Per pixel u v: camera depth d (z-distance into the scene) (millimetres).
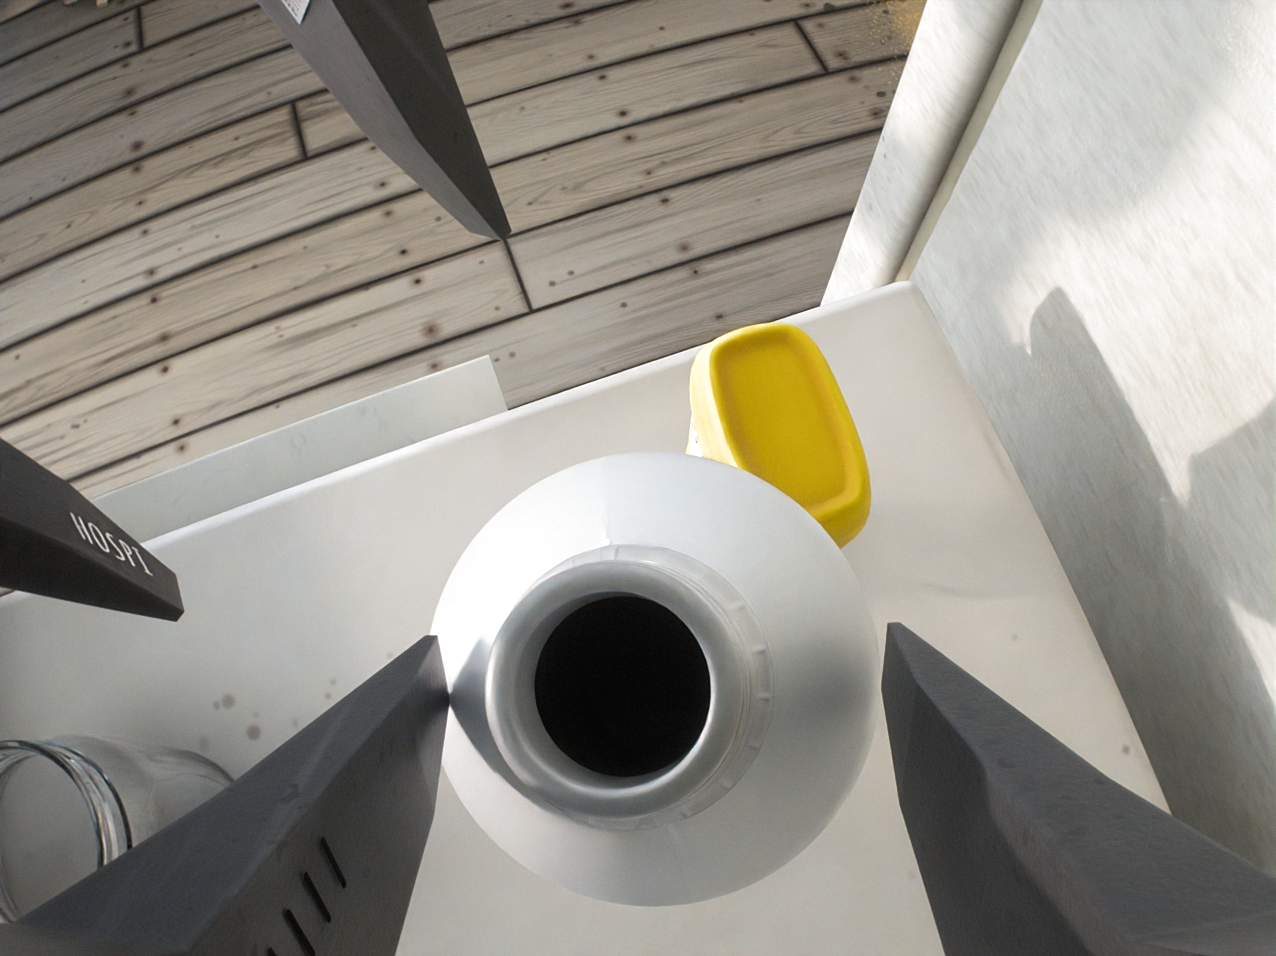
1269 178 312
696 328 1395
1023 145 459
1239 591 408
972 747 84
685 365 436
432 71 87
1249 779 435
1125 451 467
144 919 62
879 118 1536
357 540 405
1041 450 550
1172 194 368
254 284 1405
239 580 398
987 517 415
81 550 85
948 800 90
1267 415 357
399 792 97
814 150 1508
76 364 1356
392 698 98
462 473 416
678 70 1557
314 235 1435
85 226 1440
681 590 86
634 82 1546
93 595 87
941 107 520
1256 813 435
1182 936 56
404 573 401
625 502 117
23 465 92
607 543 109
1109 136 393
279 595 396
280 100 1526
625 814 83
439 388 442
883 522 414
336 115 1515
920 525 414
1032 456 563
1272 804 420
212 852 71
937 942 356
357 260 1421
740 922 358
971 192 525
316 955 78
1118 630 527
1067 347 488
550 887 361
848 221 1464
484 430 423
